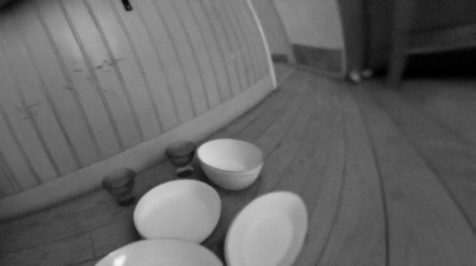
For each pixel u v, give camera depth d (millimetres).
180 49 634
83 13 598
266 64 638
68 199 757
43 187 742
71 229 569
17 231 660
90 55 636
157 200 510
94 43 626
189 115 697
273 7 532
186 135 710
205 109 693
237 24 593
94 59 640
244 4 553
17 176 734
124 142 714
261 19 938
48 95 665
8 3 570
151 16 602
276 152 350
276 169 303
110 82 661
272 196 228
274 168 313
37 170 730
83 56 639
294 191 178
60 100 670
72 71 648
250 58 635
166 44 629
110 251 418
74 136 702
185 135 709
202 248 242
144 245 332
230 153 480
